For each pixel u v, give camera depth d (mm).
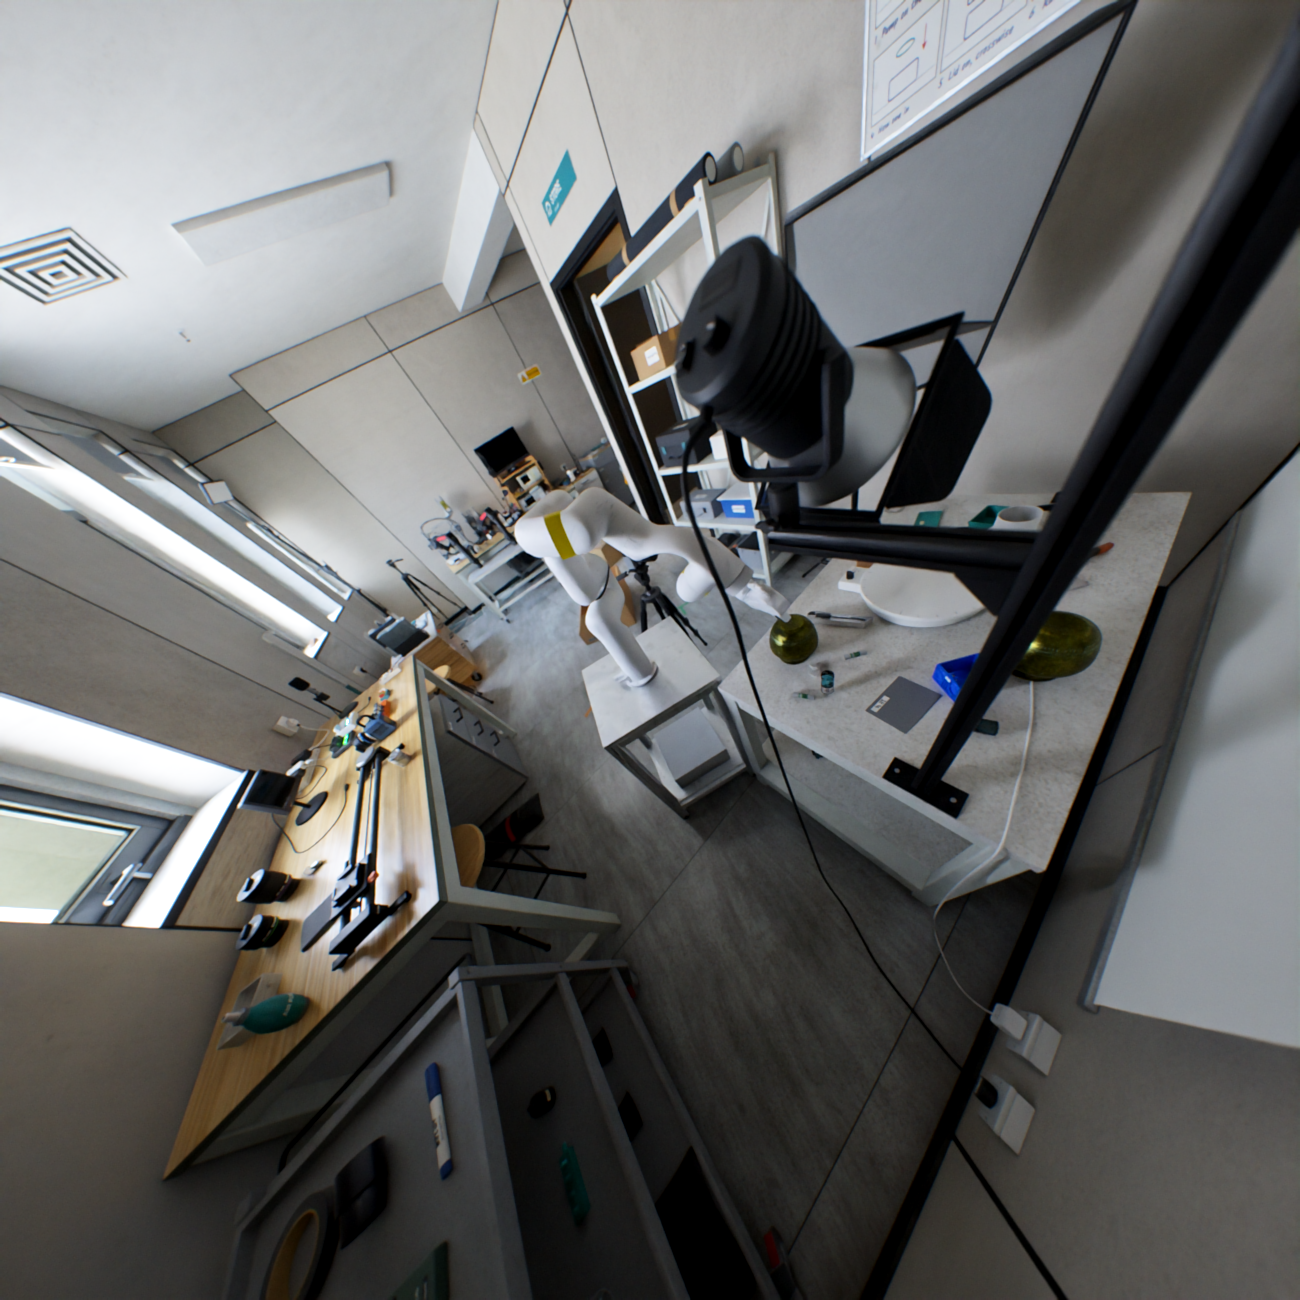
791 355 236
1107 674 563
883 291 801
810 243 724
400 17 1247
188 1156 518
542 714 2365
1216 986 299
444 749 1558
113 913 797
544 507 616
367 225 2061
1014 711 586
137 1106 544
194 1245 494
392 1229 422
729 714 1072
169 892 803
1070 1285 355
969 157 608
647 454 3132
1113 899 472
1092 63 513
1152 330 144
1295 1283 233
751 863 1220
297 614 2385
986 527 868
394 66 1381
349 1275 408
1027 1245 422
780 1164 765
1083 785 969
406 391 3292
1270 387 819
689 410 2178
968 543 261
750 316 210
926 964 882
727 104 1136
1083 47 502
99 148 1114
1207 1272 273
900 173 628
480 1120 444
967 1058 754
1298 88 99
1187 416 932
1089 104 541
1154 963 368
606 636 881
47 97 959
